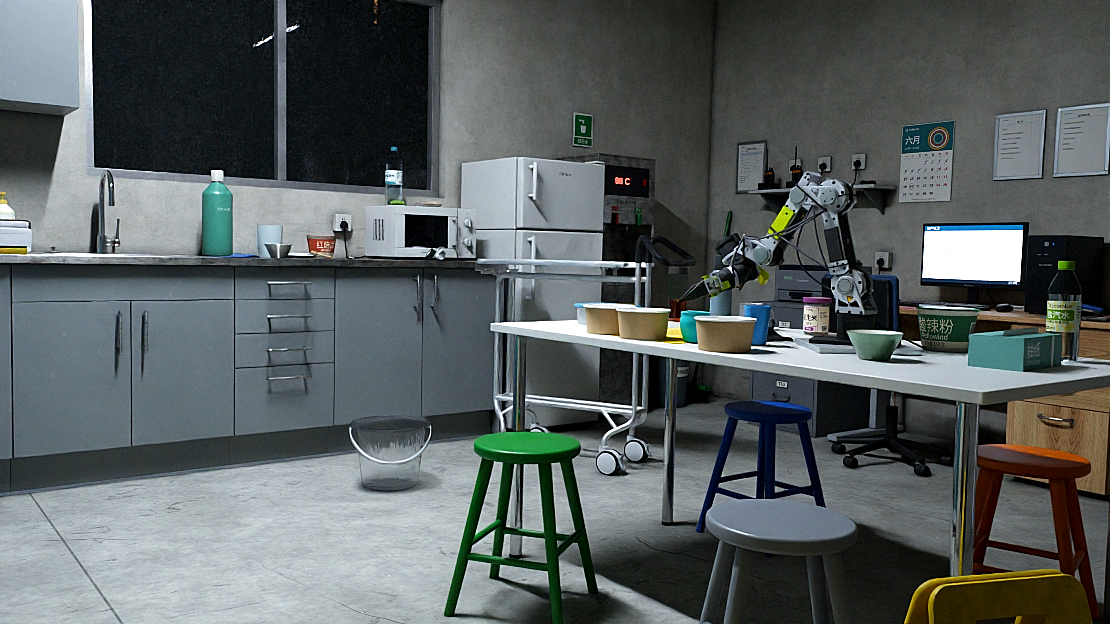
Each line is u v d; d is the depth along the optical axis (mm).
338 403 4263
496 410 4413
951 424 5053
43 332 3534
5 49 3622
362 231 4908
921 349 2378
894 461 4478
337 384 4254
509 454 2400
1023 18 4712
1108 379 1923
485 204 5014
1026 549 2644
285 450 4195
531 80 5491
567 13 5618
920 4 5155
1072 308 2138
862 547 3136
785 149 5907
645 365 4184
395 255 4580
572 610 2523
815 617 1976
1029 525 3456
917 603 1045
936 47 5083
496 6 5315
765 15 6018
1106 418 3799
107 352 3670
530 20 5460
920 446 4413
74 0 3750
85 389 3632
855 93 5492
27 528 3155
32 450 3538
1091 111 4457
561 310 4937
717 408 5891
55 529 3148
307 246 4733
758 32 6067
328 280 4196
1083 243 4262
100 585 2645
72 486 3685
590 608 2540
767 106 6017
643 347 2348
